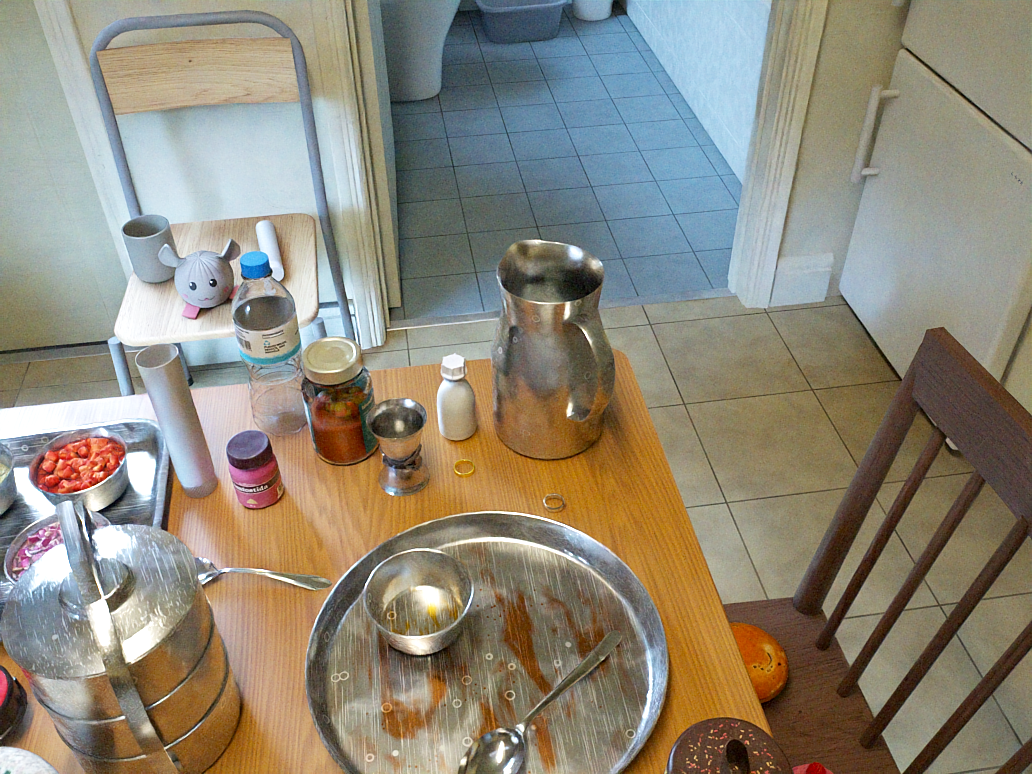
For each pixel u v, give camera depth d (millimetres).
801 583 1159
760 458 2010
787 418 2102
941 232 1909
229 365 2268
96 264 2197
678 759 642
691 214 2762
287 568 864
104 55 1698
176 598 638
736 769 636
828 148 2163
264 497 908
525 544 879
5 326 2268
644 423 1002
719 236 2670
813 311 2398
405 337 2341
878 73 2060
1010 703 1574
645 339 2322
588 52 3682
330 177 2028
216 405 1033
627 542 881
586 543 854
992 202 1736
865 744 1033
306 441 989
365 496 929
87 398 2185
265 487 901
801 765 979
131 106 1766
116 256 2192
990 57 1697
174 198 2006
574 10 3953
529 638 803
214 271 1622
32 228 2124
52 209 2102
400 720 747
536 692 764
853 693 1087
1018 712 1561
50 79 1915
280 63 1754
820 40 1970
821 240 2328
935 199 1917
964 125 1795
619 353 1091
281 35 1726
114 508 920
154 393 840
